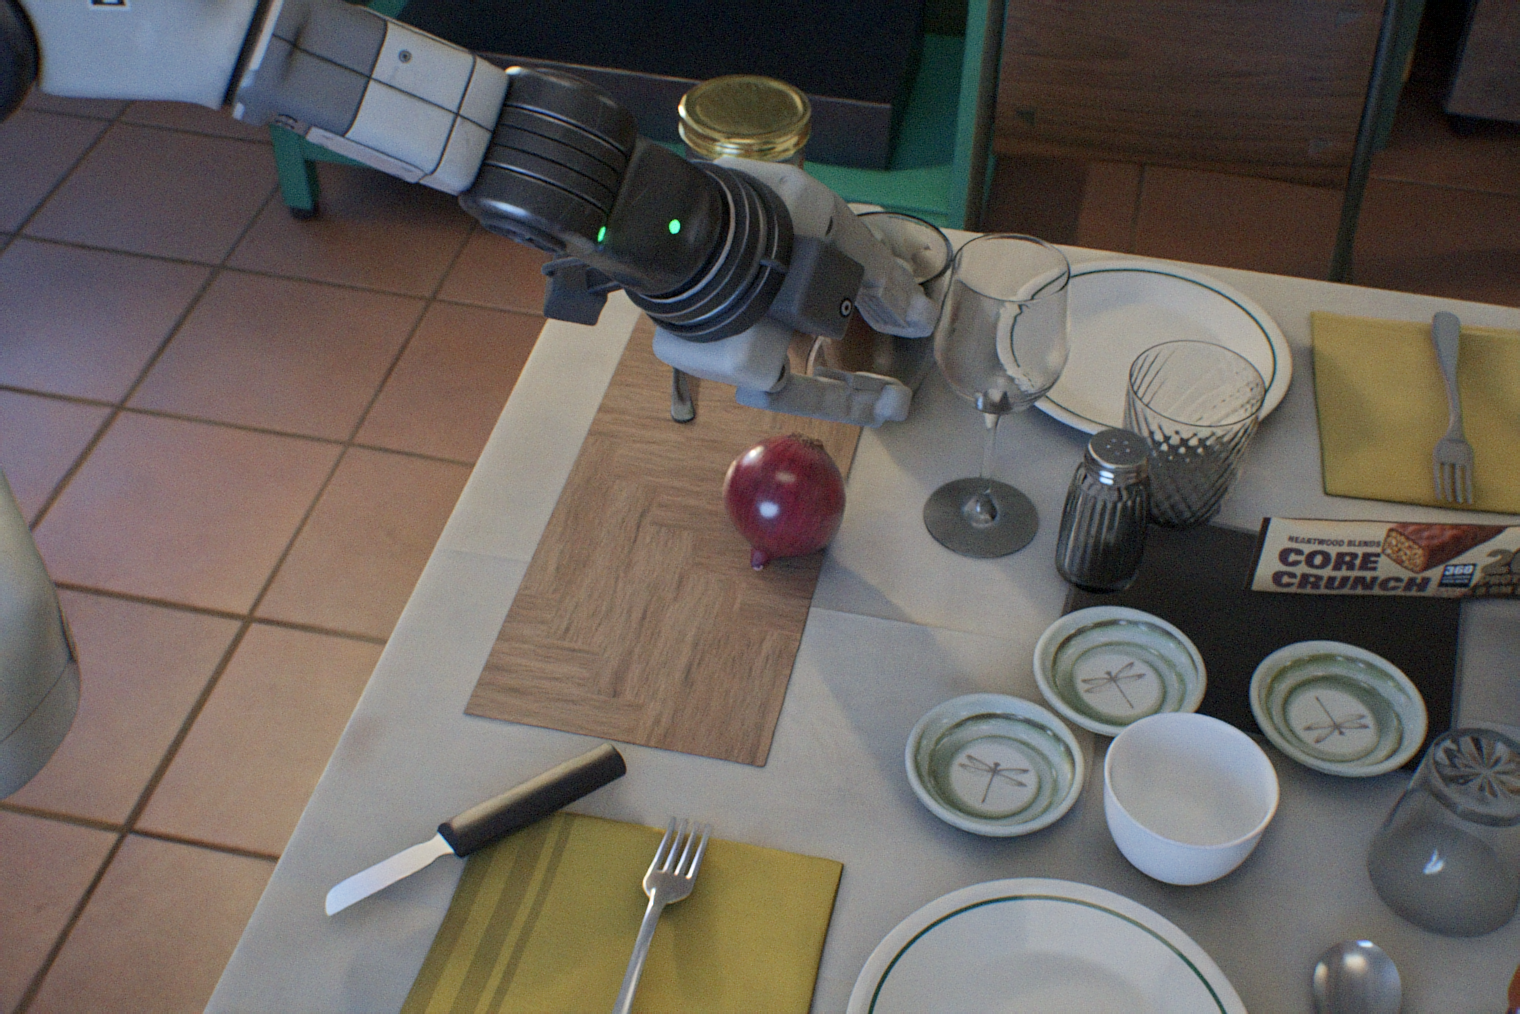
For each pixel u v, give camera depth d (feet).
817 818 3.423
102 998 5.932
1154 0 5.469
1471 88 9.289
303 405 7.970
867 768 3.507
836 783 3.481
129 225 8.854
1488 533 3.715
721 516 3.974
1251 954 3.238
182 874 6.270
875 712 3.605
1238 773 3.354
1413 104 9.867
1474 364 4.389
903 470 4.095
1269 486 4.084
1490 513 4.039
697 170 2.355
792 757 3.522
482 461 4.088
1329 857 3.387
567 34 8.578
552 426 4.171
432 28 8.588
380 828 3.385
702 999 3.144
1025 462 4.122
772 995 3.152
